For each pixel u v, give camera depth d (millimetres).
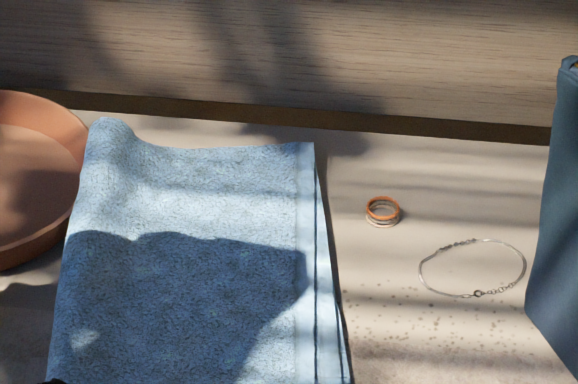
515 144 1024
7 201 975
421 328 893
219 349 856
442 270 931
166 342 860
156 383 836
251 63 1034
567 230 808
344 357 862
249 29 1015
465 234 956
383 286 921
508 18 982
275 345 857
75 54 1049
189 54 1036
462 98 1029
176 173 977
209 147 1024
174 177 974
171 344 859
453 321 897
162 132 1037
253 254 919
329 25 1004
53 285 924
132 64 1048
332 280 914
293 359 849
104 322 868
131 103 1115
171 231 936
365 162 1011
